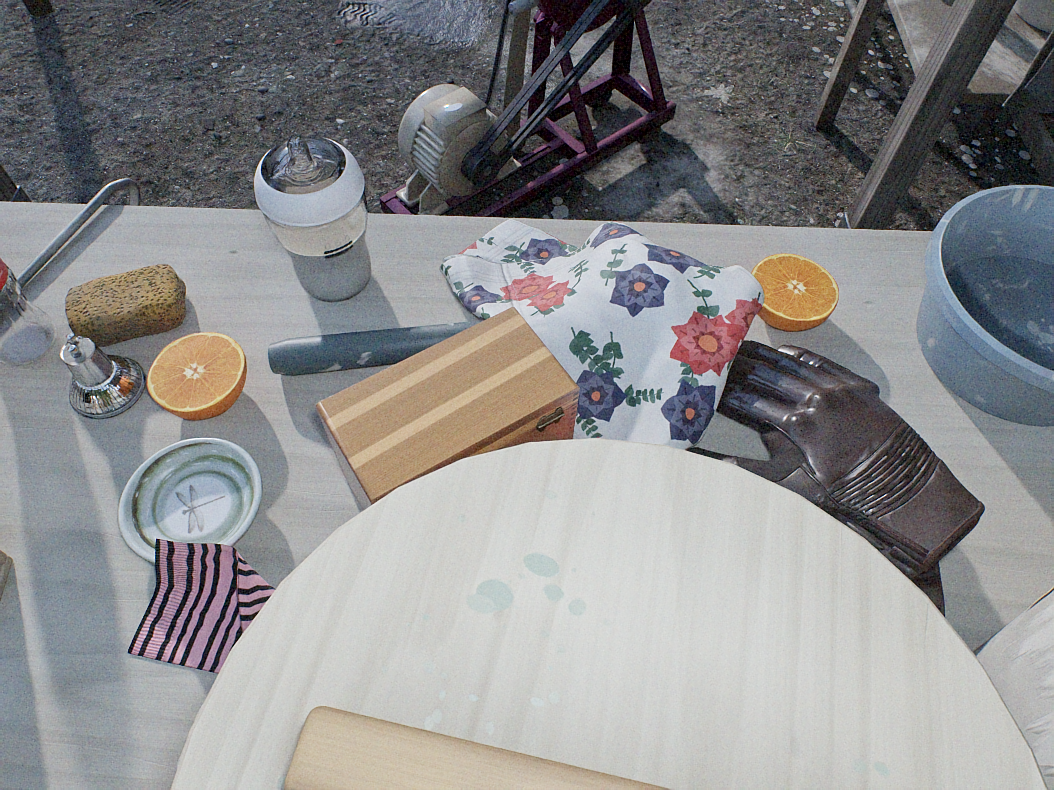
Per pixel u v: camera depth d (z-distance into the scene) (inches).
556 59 59.91
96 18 85.19
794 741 9.31
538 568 10.44
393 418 18.29
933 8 57.99
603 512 10.91
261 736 9.32
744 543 10.67
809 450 19.73
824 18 85.69
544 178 67.90
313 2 87.00
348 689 9.62
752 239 27.03
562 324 22.45
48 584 20.30
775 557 10.56
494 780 7.80
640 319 21.81
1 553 20.14
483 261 25.83
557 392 18.71
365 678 9.69
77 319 23.51
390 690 9.61
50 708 18.65
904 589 10.33
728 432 22.84
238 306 25.34
